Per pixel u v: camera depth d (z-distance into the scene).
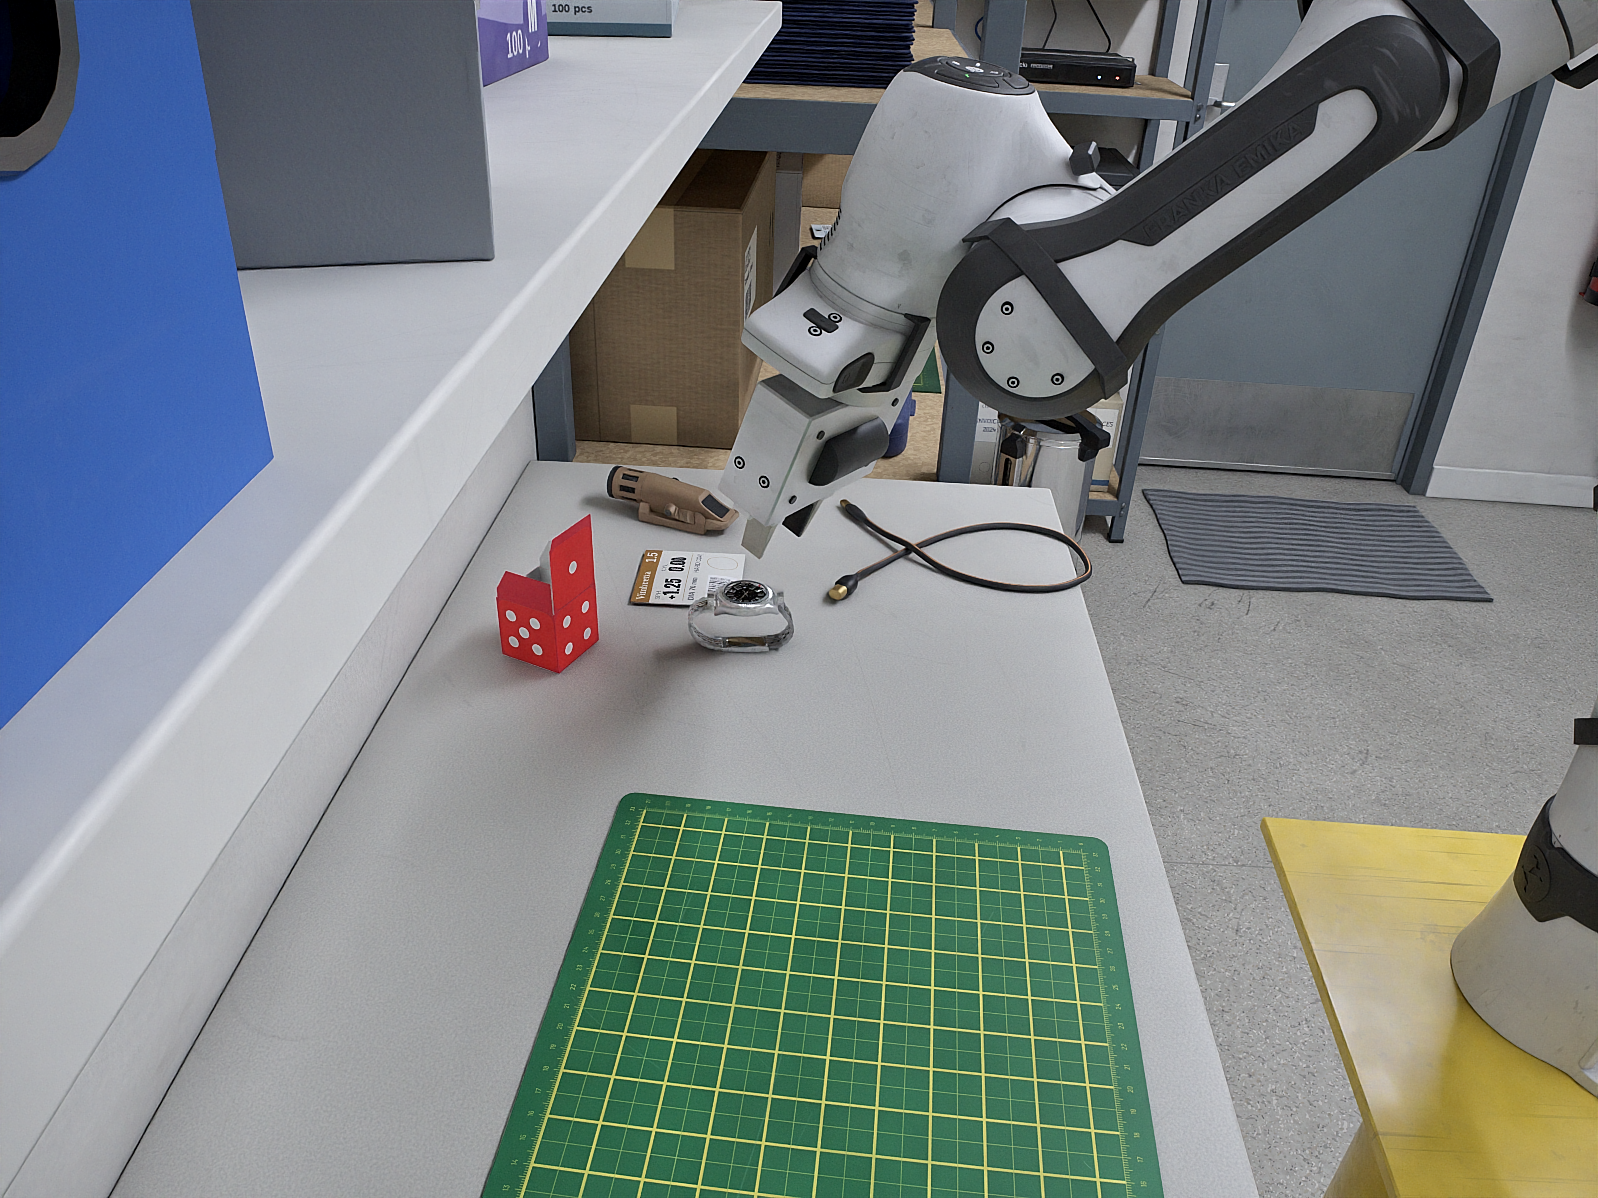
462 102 0.229
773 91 1.030
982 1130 0.537
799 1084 0.555
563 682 0.834
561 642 0.833
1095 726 0.811
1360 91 0.496
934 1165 0.521
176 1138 0.517
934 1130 0.536
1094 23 2.752
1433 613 2.765
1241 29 2.803
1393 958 0.817
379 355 0.195
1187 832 2.077
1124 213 0.535
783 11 1.041
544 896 0.657
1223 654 2.579
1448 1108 0.711
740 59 0.615
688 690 0.831
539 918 0.643
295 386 0.182
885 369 0.685
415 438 0.171
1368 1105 0.713
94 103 0.114
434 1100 0.542
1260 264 3.101
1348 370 3.239
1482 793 2.192
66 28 0.107
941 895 0.665
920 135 0.608
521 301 0.225
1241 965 1.815
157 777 0.108
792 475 0.719
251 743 0.126
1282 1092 1.615
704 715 0.807
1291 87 0.501
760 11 0.825
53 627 0.113
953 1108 0.546
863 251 0.654
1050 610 0.941
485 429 0.206
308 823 0.692
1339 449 3.363
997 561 1.008
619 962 0.615
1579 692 2.496
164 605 0.127
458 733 0.779
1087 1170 0.520
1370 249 3.061
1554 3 0.494
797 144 1.015
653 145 0.366
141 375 0.126
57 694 0.112
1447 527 3.167
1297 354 3.224
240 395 0.148
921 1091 0.554
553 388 1.146
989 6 0.948
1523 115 2.806
